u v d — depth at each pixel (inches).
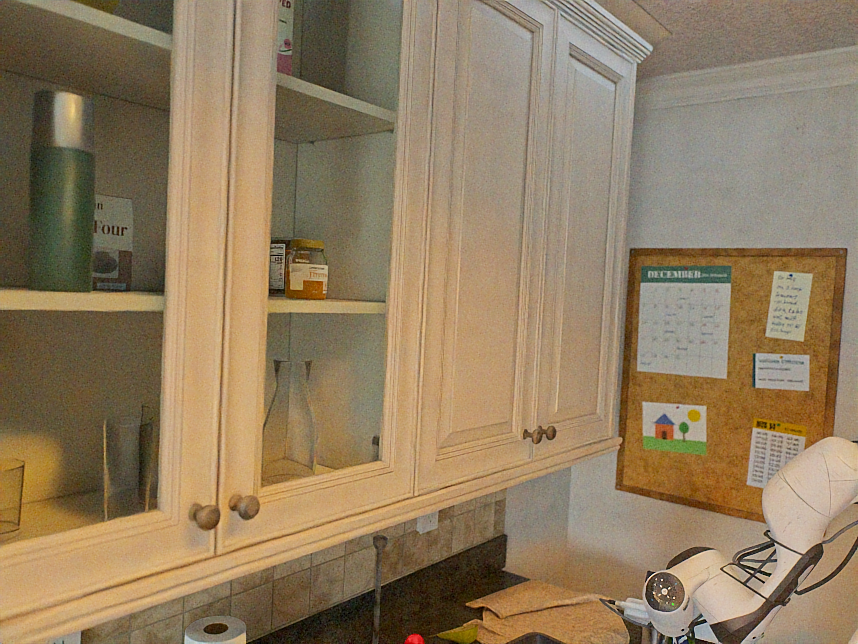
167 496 34.73
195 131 34.36
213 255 35.76
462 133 51.28
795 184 79.93
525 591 74.68
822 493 45.89
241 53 36.21
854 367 76.39
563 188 63.53
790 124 80.22
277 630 57.89
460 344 52.45
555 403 64.71
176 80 33.85
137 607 33.21
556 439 65.17
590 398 69.86
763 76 80.98
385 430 47.06
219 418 36.77
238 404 37.58
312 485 42.04
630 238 92.10
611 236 71.31
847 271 76.77
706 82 84.72
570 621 70.48
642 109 90.74
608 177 69.70
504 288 56.55
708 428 85.63
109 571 32.62
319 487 42.33
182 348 34.60
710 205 85.76
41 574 30.24
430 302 49.57
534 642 63.91
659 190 89.68
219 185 35.72
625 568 92.70
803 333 79.10
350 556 63.99
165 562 34.76
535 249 60.10
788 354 80.09
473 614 71.34
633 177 91.82
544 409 62.92
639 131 91.29
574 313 66.06
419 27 46.62
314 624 60.48
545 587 78.47
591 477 95.67
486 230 54.08
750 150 82.90
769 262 81.29
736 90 83.30
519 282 59.05
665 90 88.08
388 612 67.96
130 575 33.24
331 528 42.44
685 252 86.96
